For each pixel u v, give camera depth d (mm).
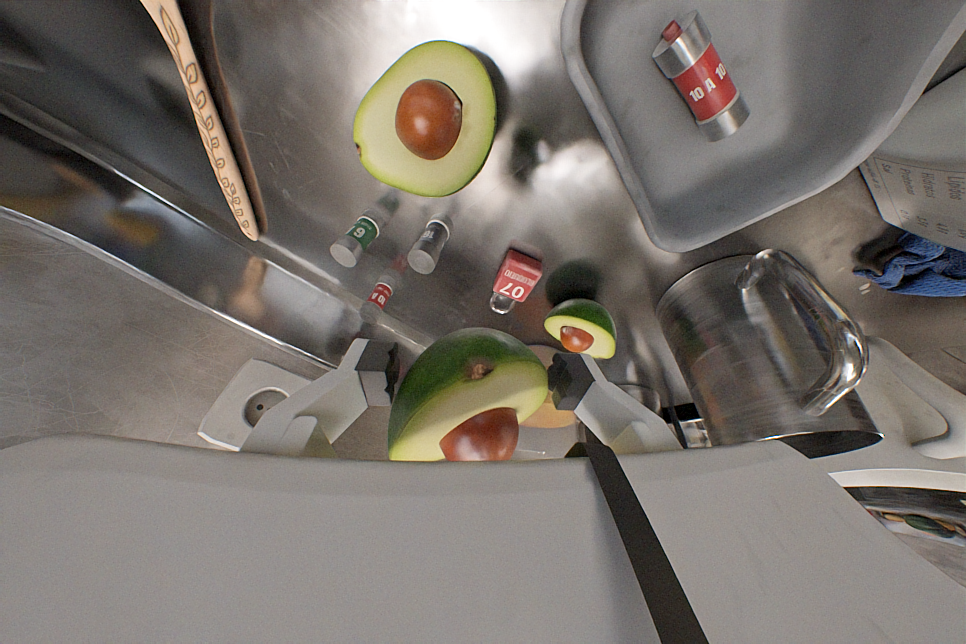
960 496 1177
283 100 145
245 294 242
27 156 158
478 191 181
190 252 218
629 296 237
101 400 154
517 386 76
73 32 123
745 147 123
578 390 83
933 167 82
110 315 173
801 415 113
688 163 138
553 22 103
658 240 138
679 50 87
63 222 157
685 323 193
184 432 186
